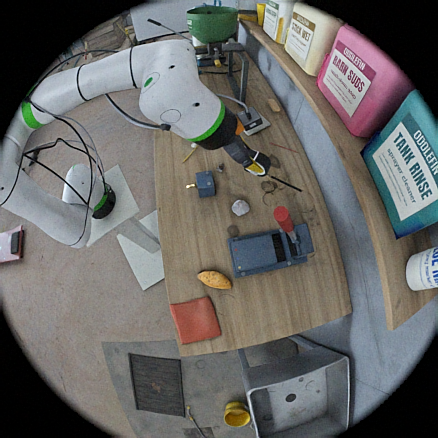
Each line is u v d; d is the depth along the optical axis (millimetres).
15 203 295
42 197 390
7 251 1509
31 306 1436
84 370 1295
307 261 745
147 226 1708
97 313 1485
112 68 278
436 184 179
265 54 934
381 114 288
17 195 292
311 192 829
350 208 650
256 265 703
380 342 488
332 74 338
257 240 729
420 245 301
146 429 1132
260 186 833
